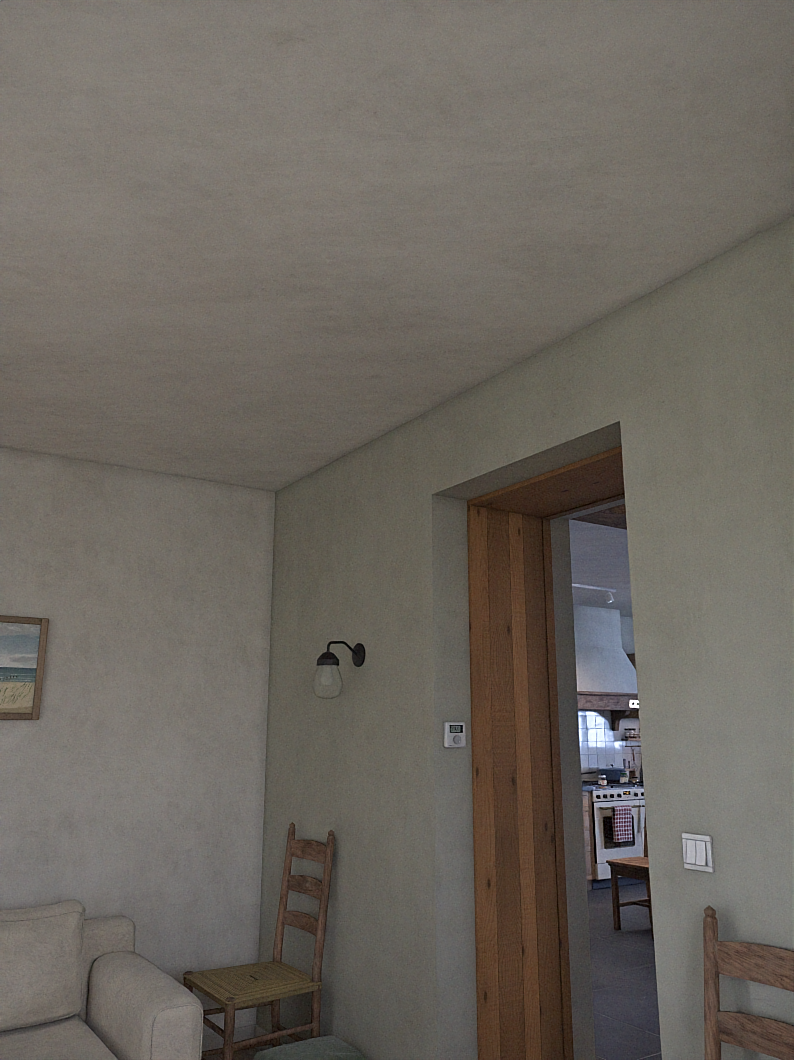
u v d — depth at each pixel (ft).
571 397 8.781
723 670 6.866
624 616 30.912
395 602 11.107
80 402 10.774
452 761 10.106
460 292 8.057
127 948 11.234
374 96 5.574
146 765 12.725
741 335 7.131
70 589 12.615
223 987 10.711
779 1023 5.979
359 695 11.569
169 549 13.569
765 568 6.667
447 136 5.946
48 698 12.158
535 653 11.064
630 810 26.060
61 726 12.181
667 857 7.089
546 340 9.046
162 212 6.822
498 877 10.059
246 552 14.297
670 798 7.137
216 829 13.116
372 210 6.790
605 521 14.150
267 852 13.292
